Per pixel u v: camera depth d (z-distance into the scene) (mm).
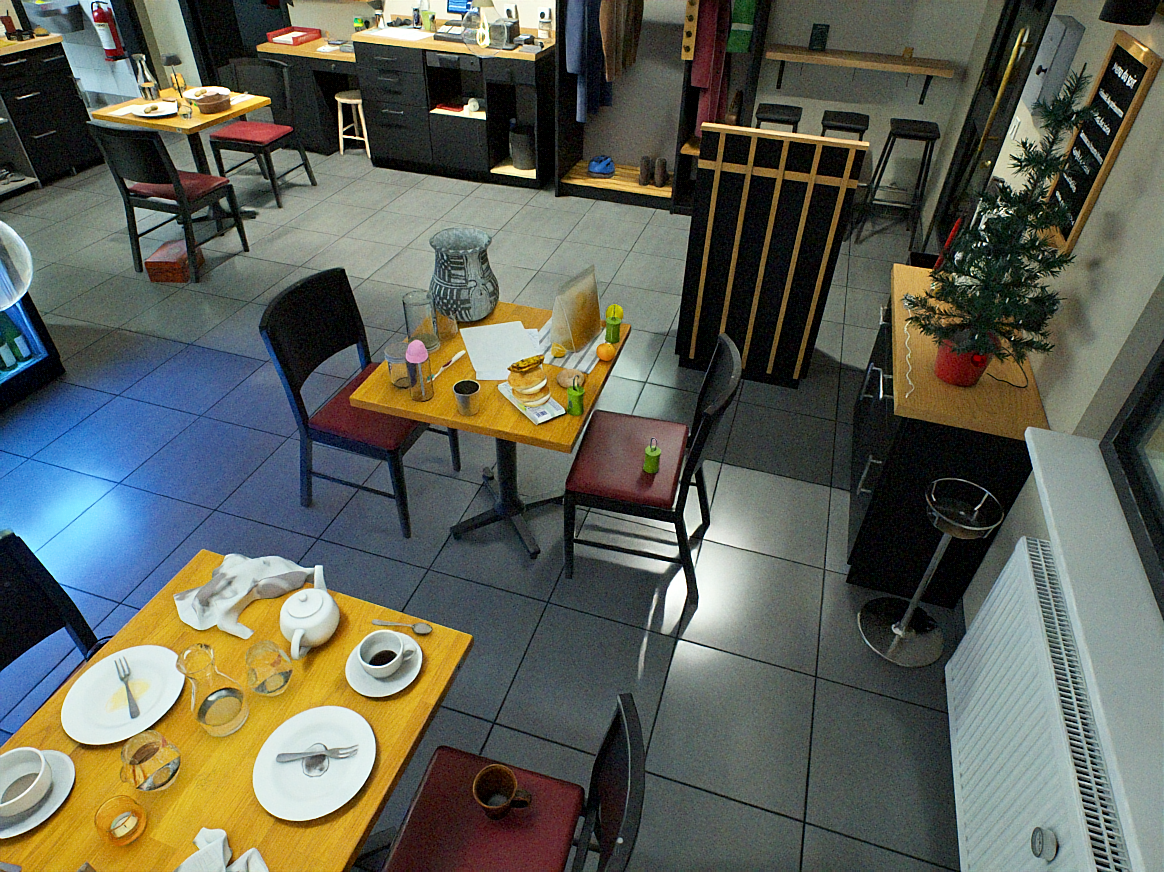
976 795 1808
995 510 2281
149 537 2720
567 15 4707
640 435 2536
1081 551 1615
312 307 2596
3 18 5076
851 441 3296
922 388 2233
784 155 2938
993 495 2132
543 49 5033
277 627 1549
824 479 3091
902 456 2265
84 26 6484
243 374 3552
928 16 4609
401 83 5307
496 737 2157
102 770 1303
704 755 2134
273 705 1410
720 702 2268
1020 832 1534
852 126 4590
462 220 5065
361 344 2797
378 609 1593
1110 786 1369
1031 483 2148
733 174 3055
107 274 4296
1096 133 2211
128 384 3459
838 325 4102
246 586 1610
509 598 2553
